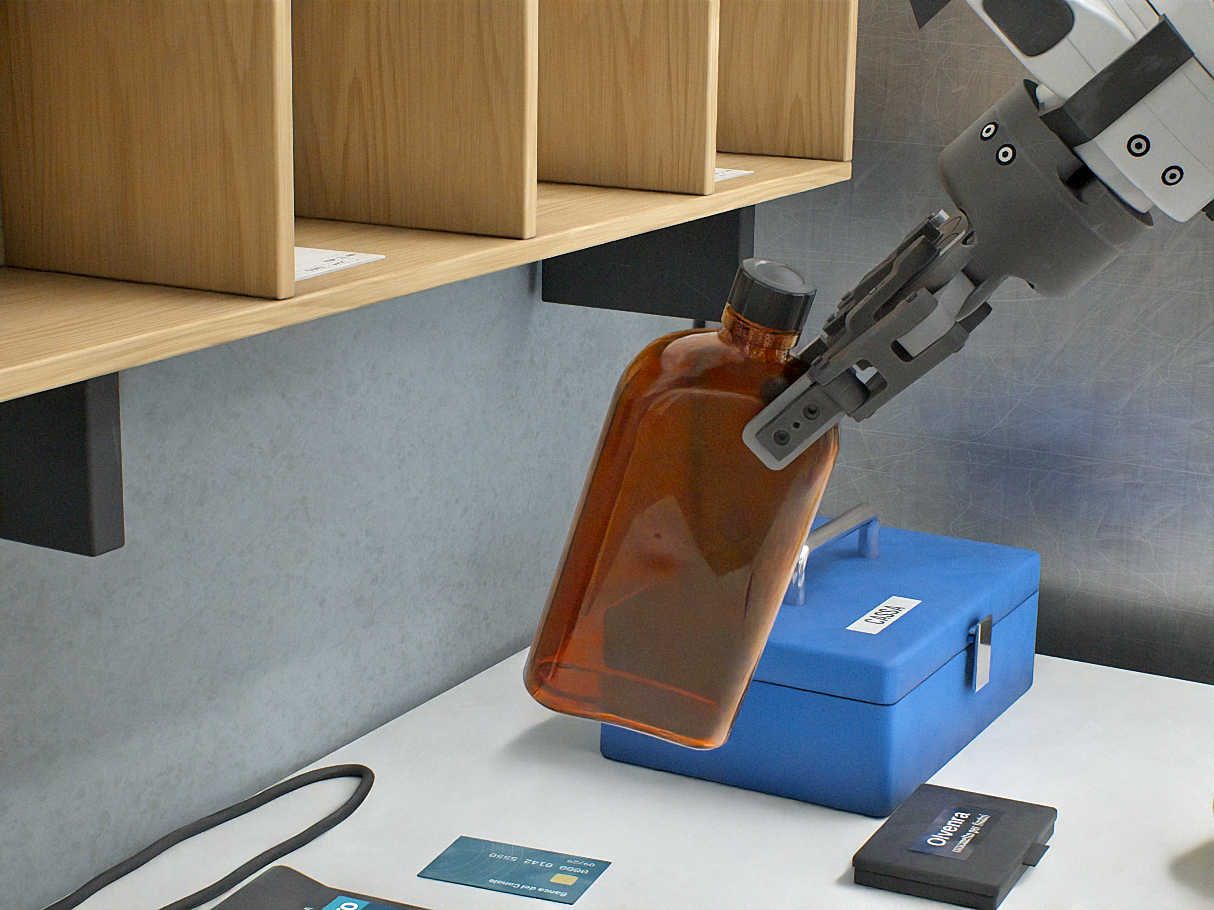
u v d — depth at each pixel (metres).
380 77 1.130
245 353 1.209
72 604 1.114
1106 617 1.560
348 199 1.155
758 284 0.881
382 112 1.134
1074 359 1.533
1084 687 1.439
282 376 1.241
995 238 0.843
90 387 0.876
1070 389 1.539
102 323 0.890
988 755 1.324
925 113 1.549
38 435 0.891
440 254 1.065
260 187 0.934
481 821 1.221
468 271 1.067
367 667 1.353
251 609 1.244
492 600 1.472
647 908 1.120
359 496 1.322
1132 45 0.803
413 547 1.381
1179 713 1.396
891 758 1.223
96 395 0.879
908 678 1.228
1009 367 1.557
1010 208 0.839
